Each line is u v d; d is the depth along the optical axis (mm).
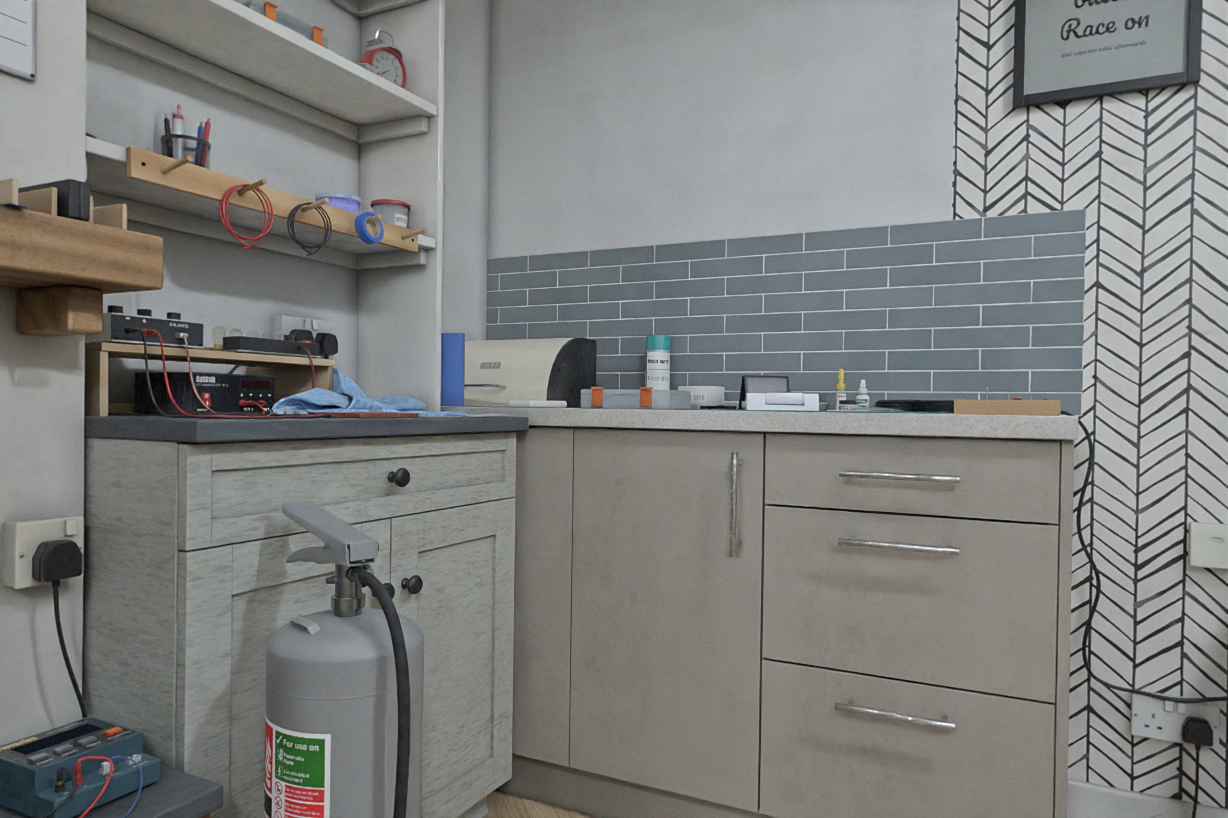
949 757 1433
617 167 2249
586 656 1756
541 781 1878
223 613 1138
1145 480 1705
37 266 947
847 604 1510
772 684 1574
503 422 1690
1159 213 1692
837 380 1982
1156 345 1695
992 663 1402
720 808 1685
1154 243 1696
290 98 1763
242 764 1181
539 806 1857
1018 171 1808
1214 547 1624
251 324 1705
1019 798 1384
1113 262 1728
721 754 1621
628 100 2233
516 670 1836
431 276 1873
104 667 1164
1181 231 1675
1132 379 1714
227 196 1363
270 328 1748
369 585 1044
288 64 1593
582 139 2298
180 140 1482
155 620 1113
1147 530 1704
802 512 1546
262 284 1728
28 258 939
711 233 2128
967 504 1418
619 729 1721
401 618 1114
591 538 1749
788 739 1560
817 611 1535
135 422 1123
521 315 2388
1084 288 1751
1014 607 1386
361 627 1051
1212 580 1655
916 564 1456
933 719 1409
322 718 997
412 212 1897
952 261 1866
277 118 1755
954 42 1865
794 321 2028
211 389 1385
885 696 1481
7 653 1091
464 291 2347
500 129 2421
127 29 1445
